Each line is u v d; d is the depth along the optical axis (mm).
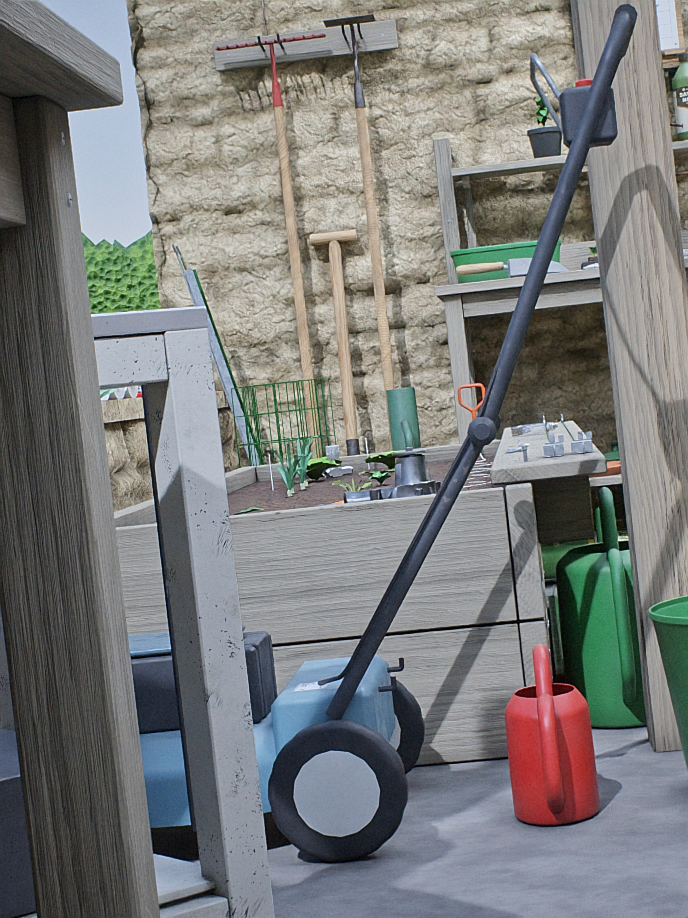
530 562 2889
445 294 5027
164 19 5629
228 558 1452
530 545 2888
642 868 2209
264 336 5640
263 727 2512
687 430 2812
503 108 5554
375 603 2913
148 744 2485
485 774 2816
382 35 5532
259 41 5476
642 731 3014
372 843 2378
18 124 1105
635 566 2835
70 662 1117
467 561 2897
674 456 2816
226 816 1443
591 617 3054
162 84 5631
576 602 3076
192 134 5630
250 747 1458
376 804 2374
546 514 3118
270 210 5629
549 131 5375
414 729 2764
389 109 5572
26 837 1409
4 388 1113
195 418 1440
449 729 2911
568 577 3090
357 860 2392
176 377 1431
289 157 5609
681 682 2484
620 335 2814
